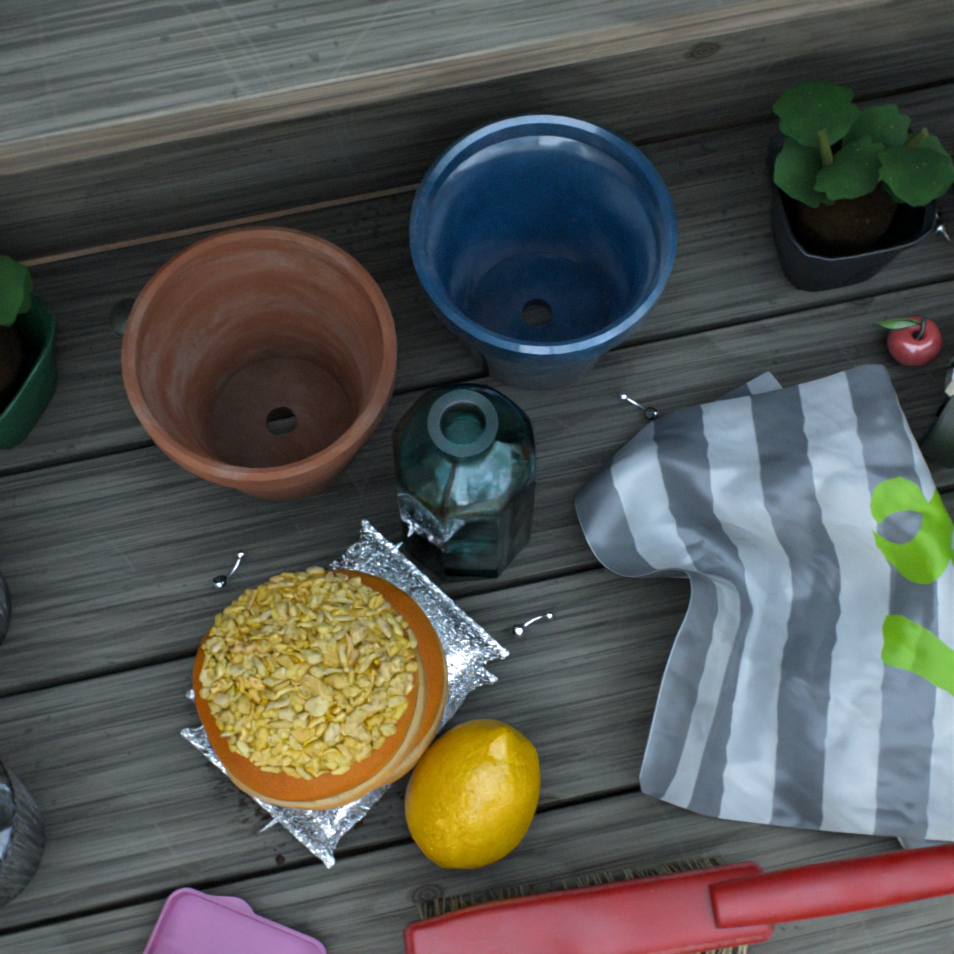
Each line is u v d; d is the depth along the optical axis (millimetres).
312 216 958
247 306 881
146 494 911
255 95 576
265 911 852
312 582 766
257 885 856
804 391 882
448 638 855
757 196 965
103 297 943
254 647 749
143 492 911
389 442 921
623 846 863
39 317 878
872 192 900
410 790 827
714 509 873
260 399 918
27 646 887
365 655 745
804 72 943
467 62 584
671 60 899
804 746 863
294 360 925
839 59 938
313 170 924
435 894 856
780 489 863
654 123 959
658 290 832
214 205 936
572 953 790
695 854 863
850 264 903
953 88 986
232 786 870
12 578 897
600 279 933
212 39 580
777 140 904
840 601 876
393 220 958
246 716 747
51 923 851
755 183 967
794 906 788
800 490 860
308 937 835
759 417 883
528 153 875
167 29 581
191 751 874
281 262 853
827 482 856
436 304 830
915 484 852
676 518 890
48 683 890
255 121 589
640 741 879
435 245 860
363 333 853
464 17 584
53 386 918
